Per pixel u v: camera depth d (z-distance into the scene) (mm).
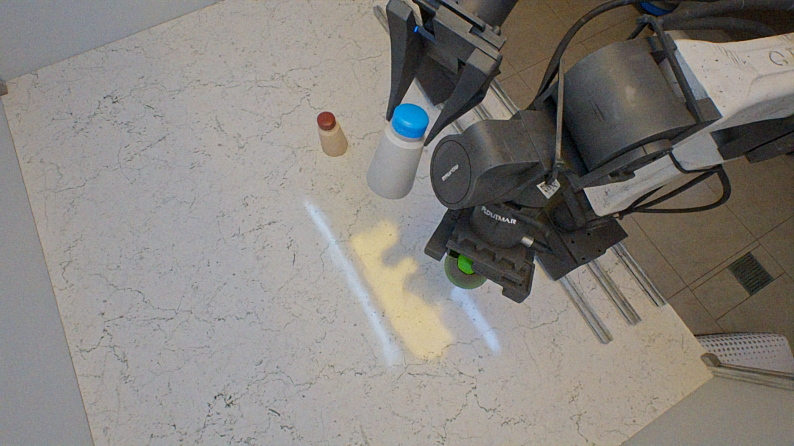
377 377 614
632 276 673
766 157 320
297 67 812
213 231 689
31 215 688
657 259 1479
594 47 1817
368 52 829
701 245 1502
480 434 590
